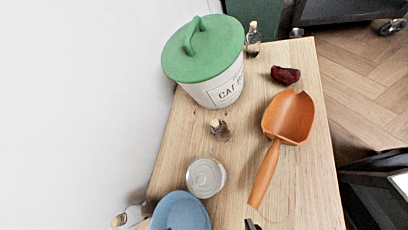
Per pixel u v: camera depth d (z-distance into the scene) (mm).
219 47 228
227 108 359
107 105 258
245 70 389
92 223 241
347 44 1072
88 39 224
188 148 349
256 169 282
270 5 924
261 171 237
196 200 271
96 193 245
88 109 228
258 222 247
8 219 157
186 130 372
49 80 184
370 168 601
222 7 1051
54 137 191
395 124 795
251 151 299
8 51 153
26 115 166
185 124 380
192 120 378
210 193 241
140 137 336
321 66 1068
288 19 1360
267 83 351
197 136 354
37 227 179
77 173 217
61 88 196
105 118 255
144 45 337
